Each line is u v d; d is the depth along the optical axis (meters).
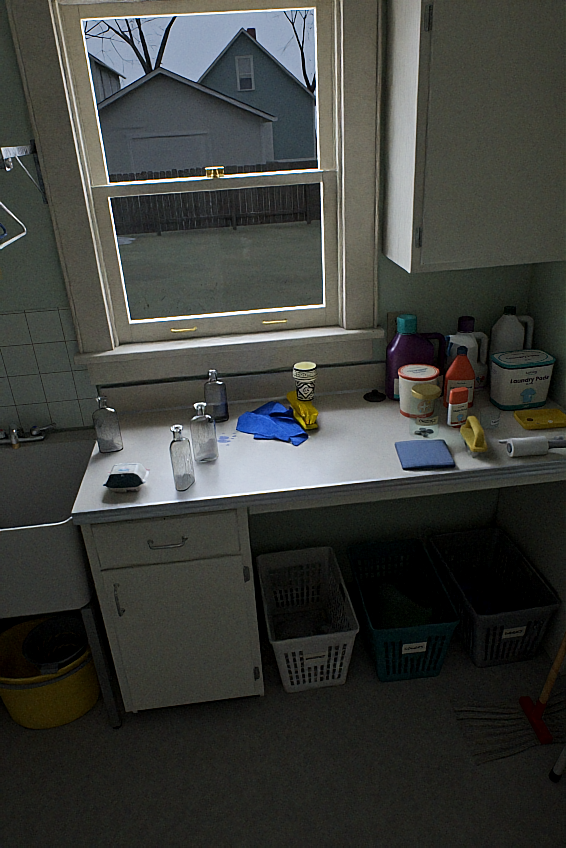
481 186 1.660
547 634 2.219
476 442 1.722
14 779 1.914
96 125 1.862
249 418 2.025
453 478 1.690
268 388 2.181
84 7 1.731
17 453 2.100
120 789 1.865
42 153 1.781
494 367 1.997
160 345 2.077
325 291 2.112
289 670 2.214
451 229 1.702
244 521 1.719
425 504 2.505
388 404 2.105
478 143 1.611
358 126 1.840
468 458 1.746
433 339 2.190
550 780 1.815
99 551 1.696
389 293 2.098
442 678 2.164
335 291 2.115
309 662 2.067
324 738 1.979
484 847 1.660
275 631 2.385
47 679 1.961
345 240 1.984
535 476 1.760
